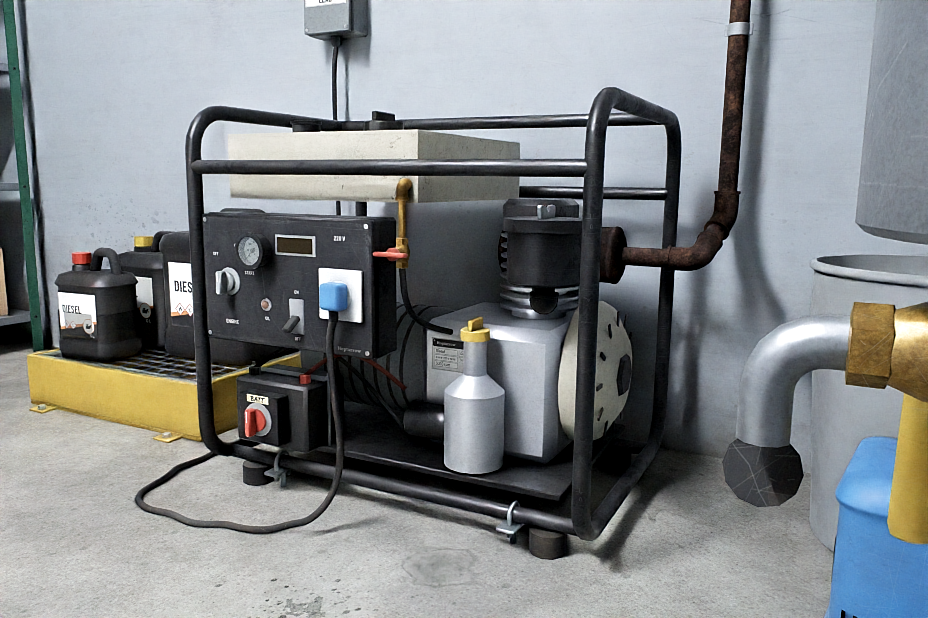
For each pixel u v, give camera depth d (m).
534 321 1.353
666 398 1.528
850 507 0.846
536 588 1.075
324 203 1.972
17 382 2.121
